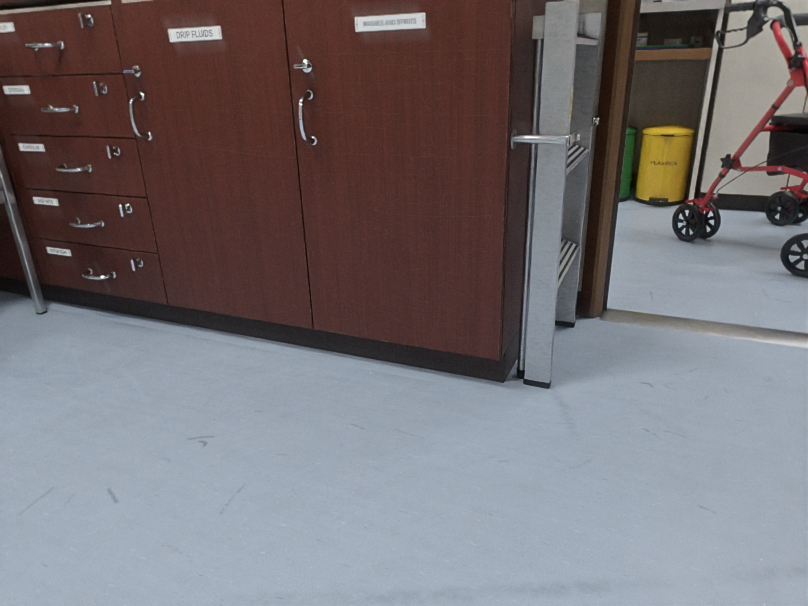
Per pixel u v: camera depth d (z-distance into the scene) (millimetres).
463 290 1295
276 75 1291
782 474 1067
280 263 1474
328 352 1571
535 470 1098
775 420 1223
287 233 1432
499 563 898
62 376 1491
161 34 1373
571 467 1103
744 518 970
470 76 1125
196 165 1470
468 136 1168
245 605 842
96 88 1478
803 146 1992
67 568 914
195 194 1505
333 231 1377
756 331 1606
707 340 1571
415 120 1200
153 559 926
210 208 1502
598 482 1062
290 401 1348
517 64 1131
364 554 923
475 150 1173
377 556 918
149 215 1597
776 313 1718
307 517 1002
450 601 838
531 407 1296
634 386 1365
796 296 1832
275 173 1384
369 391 1379
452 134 1180
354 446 1183
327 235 1388
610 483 1058
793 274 2011
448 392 1364
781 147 2066
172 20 1347
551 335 1314
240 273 1540
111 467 1143
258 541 954
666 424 1221
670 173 2901
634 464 1105
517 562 899
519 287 1417
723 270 2068
